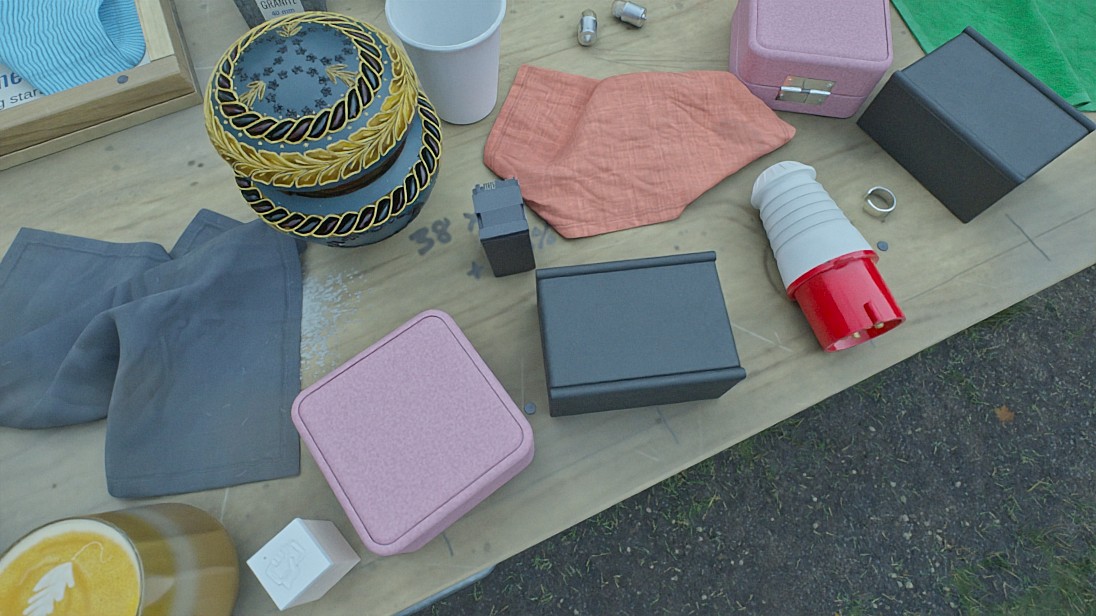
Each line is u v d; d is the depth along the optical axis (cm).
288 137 28.7
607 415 36.3
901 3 49.2
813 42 40.5
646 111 42.0
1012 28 47.9
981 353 126.1
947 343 127.0
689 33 48.3
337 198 33.1
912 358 125.7
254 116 28.8
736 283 39.7
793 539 112.2
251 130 28.8
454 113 43.0
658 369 32.1
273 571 28.2
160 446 34.8
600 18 48.9
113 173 43.1
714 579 109.4
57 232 41.2
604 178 41.1
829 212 36.3
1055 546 111.6
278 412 36.2
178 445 35.1
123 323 33.3
